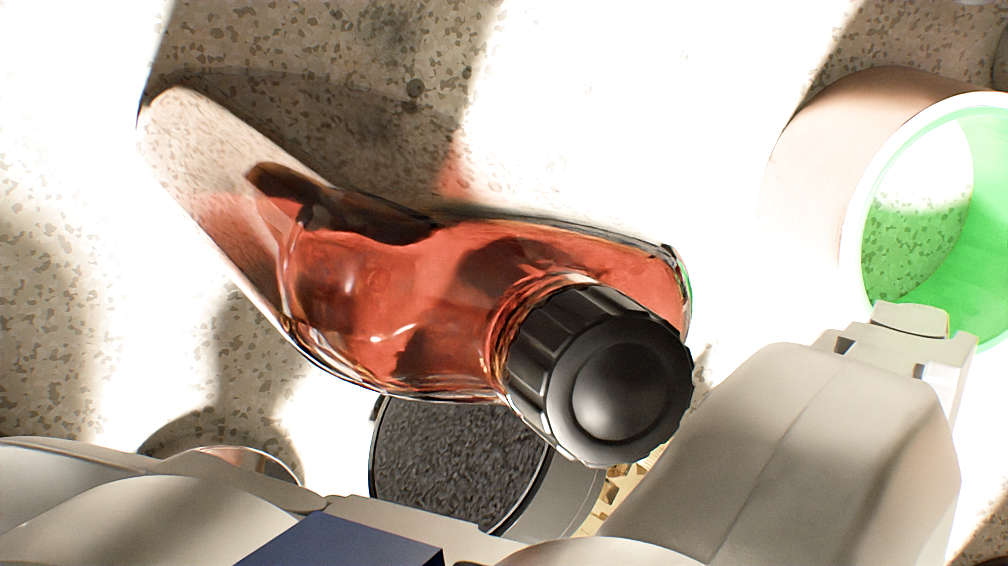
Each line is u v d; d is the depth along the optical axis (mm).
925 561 265
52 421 520
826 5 582
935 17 599
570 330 334
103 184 507
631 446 342
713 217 587
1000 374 652
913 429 264
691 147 577
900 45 597
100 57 498
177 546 198
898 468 254
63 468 268
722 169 584
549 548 224
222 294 530
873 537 244
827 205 556
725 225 590
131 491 214
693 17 565
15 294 506
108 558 190
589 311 336
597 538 226
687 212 583
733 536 238
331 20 520
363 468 563
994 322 589
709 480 247
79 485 267
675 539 237
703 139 578
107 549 192
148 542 196
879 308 350
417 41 532
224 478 267
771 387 269
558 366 332
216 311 530
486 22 539
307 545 205
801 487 245
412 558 208
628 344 336
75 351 517
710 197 585
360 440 560
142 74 503
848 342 316
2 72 489
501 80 545
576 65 554
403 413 545
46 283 509
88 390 522
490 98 546
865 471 249
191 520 205
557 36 549
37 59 491
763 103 583
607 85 560
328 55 522
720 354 603
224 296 530
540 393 333
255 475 271
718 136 580
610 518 247
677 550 235
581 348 332
